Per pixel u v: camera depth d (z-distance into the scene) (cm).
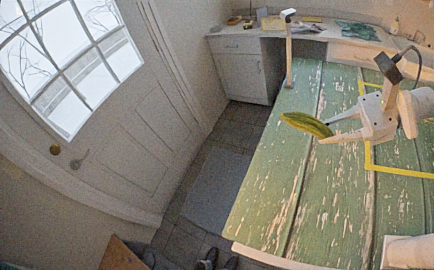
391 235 36.9
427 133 60.1
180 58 112.7
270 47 149.4
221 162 147.3
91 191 56.0
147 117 95.2
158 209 110.1
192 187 131.9
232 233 45.9
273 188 55.3
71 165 45.8
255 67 145.5
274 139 68.9
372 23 121.4
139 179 92.3
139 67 80.7
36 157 27.4
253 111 187.2
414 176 48.9
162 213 114.1
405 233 36.7
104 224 61.6
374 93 30.9
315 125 30.7
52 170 35.1
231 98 189.6
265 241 43.6
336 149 62.5
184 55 115.8
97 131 61.2
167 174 119.6
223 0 140.3
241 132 169.1
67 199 41.4
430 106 23.1
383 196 47.1
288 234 44.5
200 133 157.7
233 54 140.2
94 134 59.5
